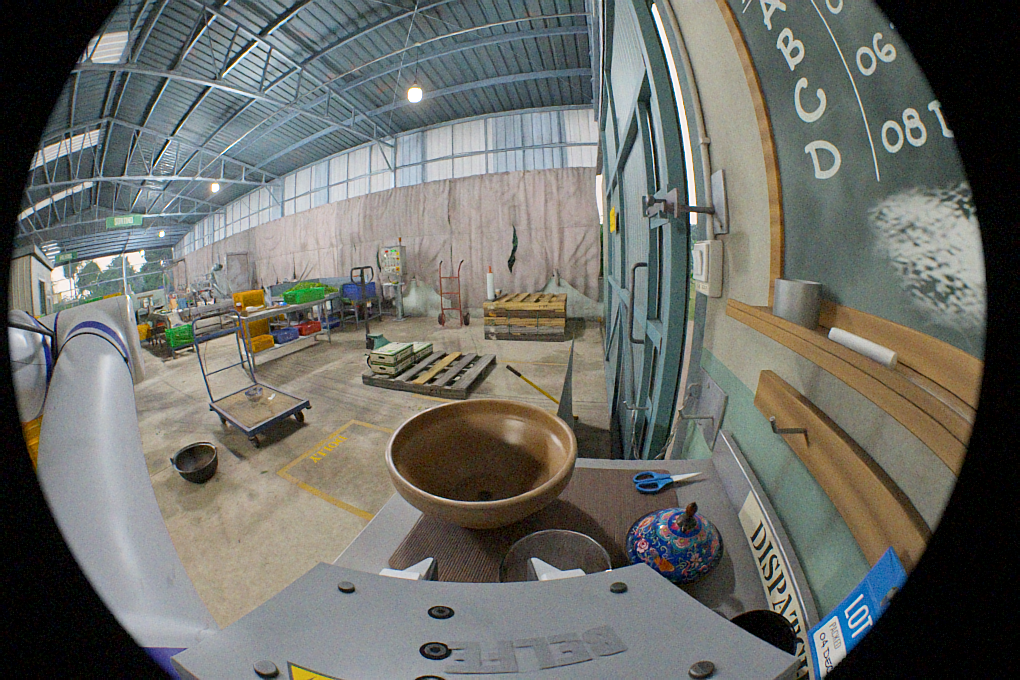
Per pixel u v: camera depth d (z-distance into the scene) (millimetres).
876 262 124
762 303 396
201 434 1703
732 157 446
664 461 515
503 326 4635
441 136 5960
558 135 5291
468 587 82
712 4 285
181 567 65
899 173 69
